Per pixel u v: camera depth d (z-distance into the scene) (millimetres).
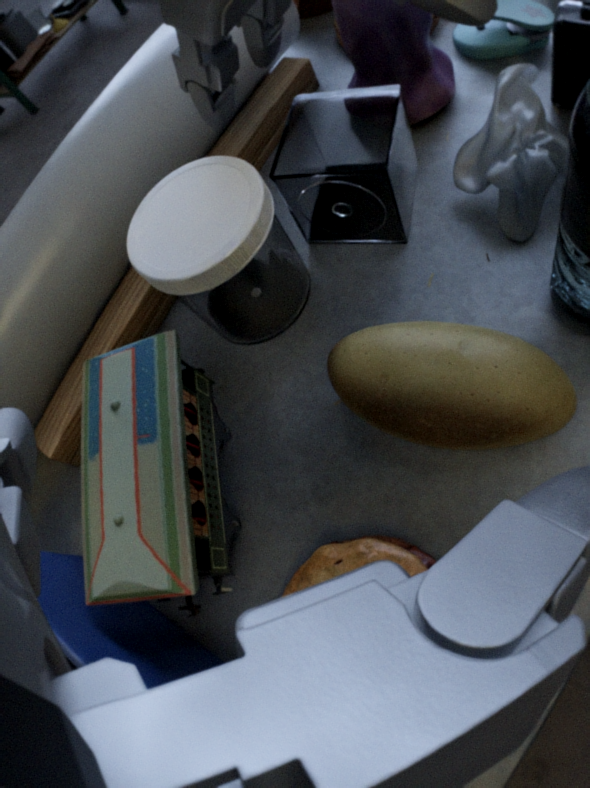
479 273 322
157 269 280
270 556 303
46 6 3211
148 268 283
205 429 298
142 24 2380
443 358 251
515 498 268
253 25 264
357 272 353
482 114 367
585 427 268
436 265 334
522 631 51
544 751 820
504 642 50
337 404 323
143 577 228
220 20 195
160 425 259
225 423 345
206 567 280
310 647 51
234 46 237
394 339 266
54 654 56
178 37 215
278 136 421
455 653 52
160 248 286
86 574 247
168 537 236
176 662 254
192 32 203
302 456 319
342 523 296
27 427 154
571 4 276
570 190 200
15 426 147
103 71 2298
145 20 2390
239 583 303
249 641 52
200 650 286
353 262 357
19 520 110
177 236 284
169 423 261
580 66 298
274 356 351
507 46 372
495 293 314
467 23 165
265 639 52
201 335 378
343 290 351
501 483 274
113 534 240
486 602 56
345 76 434
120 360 277
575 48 286
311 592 62
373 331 277
